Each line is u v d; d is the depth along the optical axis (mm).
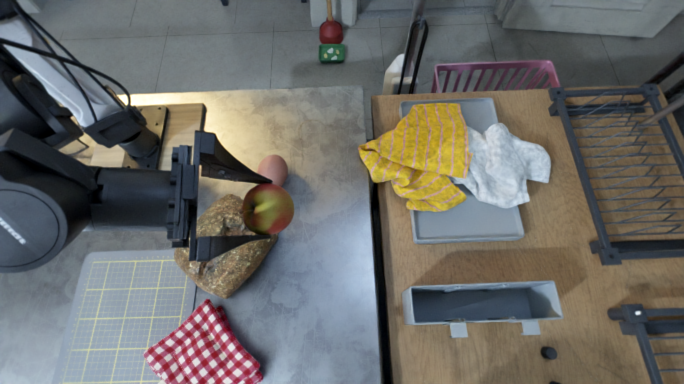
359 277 625
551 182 733
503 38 1871
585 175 692
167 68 1825
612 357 607
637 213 705
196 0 2011
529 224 699
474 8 1946
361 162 712
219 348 557
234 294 617
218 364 544
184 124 741
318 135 738
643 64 1792
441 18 1932
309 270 631
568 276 660
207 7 1988
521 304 638
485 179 687
